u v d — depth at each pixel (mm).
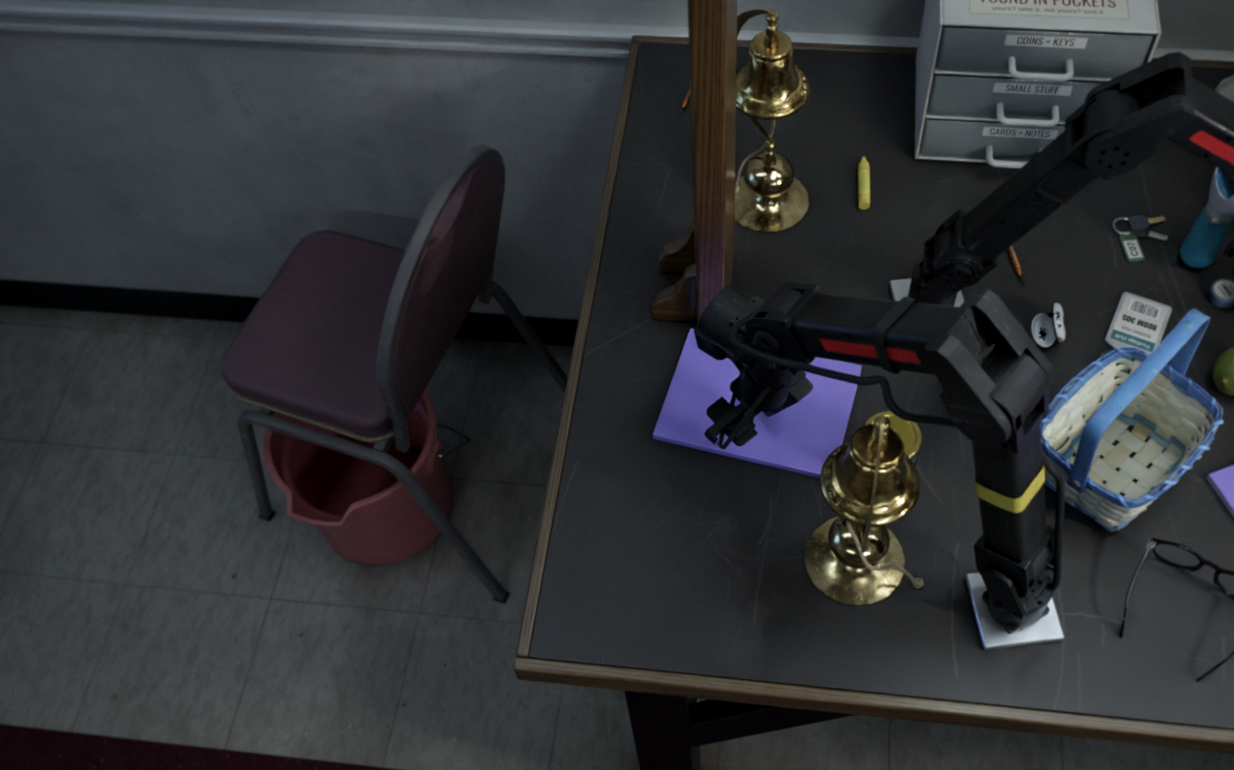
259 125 2274
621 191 1780
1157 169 1747
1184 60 1276
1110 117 1298
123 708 2365
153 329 2848
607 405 1587
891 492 1237
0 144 2414
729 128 1370
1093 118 1312
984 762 2223
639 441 1556
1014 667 1375
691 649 1406
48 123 2343
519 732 2298
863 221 1726
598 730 2292
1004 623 1380
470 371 2737
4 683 2406
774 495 1505
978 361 1123
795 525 1482
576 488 1525
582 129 2177
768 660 1395
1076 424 1477
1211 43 1856
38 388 2777
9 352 2836
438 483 2434
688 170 1794
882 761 2234
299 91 2185
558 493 1523
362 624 2431
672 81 1893
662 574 1458
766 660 1395
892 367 1173
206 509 2588
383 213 2447
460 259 1964
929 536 1465
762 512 1494
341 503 2570
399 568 2491
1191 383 1413
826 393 1567
